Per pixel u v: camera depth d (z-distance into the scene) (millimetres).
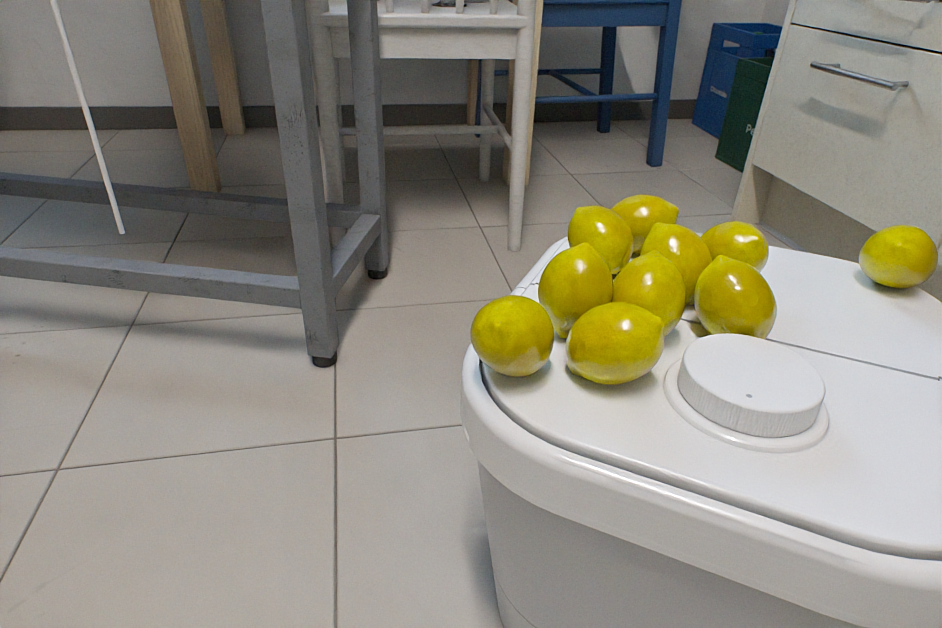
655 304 479
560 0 1550
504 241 1387
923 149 1002
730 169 1862
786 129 1302
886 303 586
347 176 1719
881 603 359
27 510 724
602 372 439
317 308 910
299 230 849
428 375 959
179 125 1460
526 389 460
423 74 2118
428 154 1909
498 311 433
